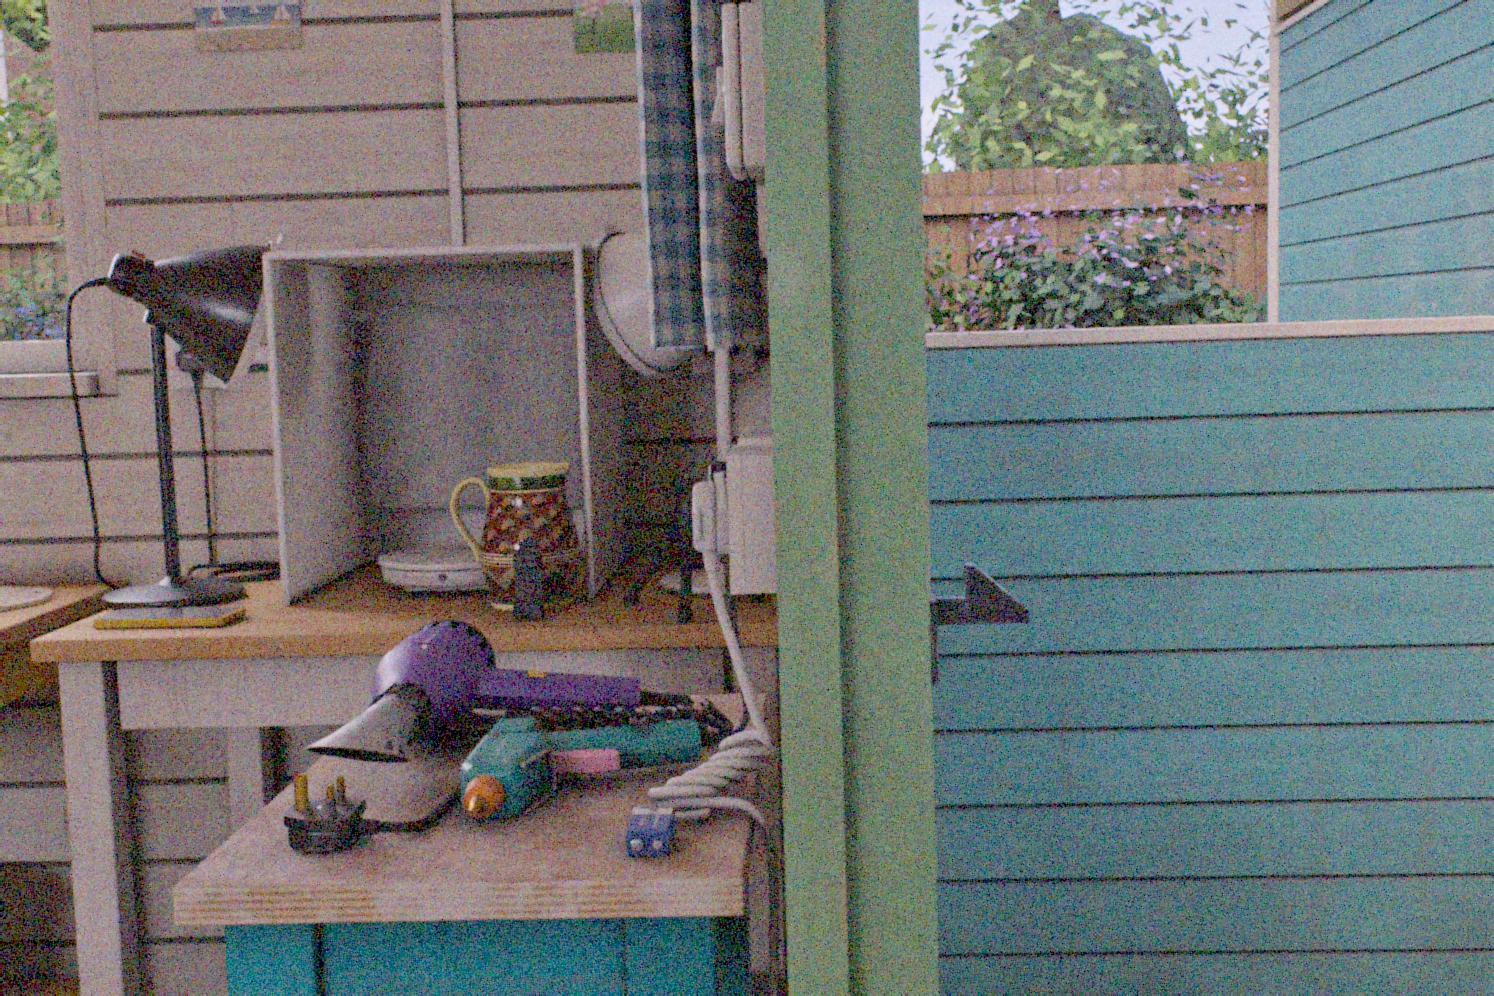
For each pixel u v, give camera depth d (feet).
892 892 2.616
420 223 7.936
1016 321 24.719
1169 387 8.530
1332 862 8.743
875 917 2.621
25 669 7.317
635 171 7.874
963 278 24.191
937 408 8.585
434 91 7.872
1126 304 23.004
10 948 8.374
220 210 7.966
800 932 2.587
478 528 7.937
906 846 2.608
